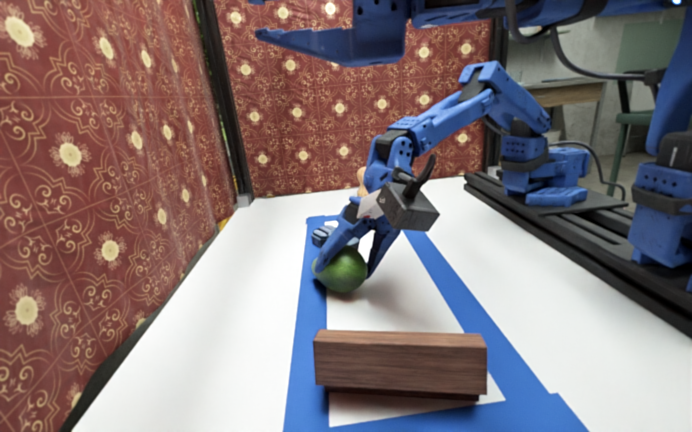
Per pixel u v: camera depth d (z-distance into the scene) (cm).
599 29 337.9
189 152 55.4
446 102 40.5
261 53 72.2
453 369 22.1
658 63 358.1
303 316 36.2
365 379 23.2
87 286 31.1
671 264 27.1
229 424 24.8
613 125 378.1
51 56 29.2
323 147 79.5
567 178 49.0
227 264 49.9
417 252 47.8
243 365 30.3
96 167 33.1
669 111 25.9
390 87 76.4
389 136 35.8
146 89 44.8
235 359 31.1
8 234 24.3
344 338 23.7
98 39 35.1
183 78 58.3
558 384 25.4
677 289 27.8
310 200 77.1
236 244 56.8
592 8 19.3
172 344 33.9
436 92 76.9
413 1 19.2
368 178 36.3
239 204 76.3
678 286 28.0
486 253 45.7
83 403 59.7
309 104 75.8
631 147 391.2
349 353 23.2
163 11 53.7
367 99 76.7
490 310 34.3
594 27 336.6
